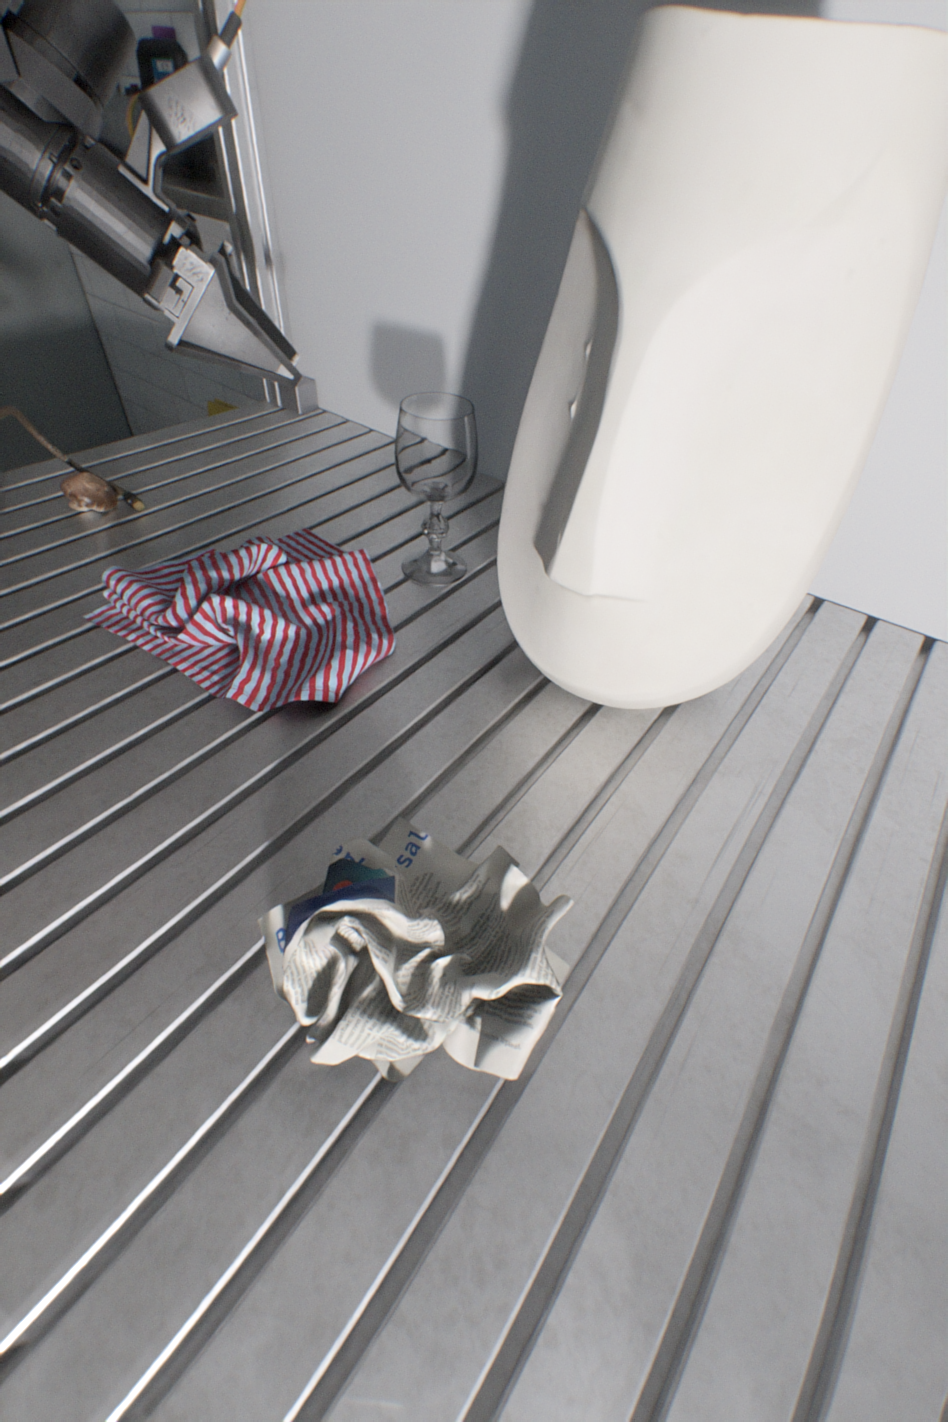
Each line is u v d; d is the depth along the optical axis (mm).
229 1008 304
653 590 365
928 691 500
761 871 373
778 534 341
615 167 285
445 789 404
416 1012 284
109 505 632
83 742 420
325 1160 274
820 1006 319
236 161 706
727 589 360
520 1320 242
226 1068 286
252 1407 215
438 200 624
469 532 654
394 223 667
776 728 462
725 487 325
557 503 384
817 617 568
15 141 348
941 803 418
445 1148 268
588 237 331
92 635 500
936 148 253
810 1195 265
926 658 542
